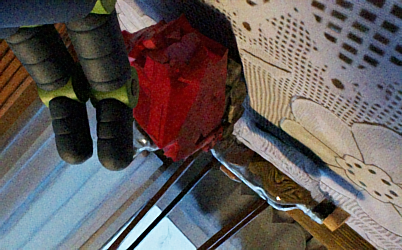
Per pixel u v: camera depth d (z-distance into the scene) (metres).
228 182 1.347
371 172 0.175
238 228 1.227
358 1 0.094
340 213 0.208
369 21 0.097
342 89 0.136
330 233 0.363
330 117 0.160
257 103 0.222
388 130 0.132
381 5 0.091
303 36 0.126
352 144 0.164
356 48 0.110
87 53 0.102
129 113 0.119
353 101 0.135
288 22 0.129
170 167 1.440
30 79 1.771
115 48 0.102
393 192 0.174
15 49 0.101
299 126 0.198
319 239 0.378
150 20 0.259
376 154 0.154
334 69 0.128
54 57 0.105
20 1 0.059
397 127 0.128
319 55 0.128
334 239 0.362
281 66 0.157
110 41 0.099
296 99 0.173
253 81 0.198
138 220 1.139
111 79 0.109
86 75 0.111
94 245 1.786
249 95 0.225
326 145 0.192
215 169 1.400
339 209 0.210
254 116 0.248
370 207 0.212
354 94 0.130
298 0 0.113
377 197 0.192
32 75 0.110
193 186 1.320
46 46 0.101
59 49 0.105
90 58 0.104
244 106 0.248
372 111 0.132
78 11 0.082
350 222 0.273
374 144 0.148
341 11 0.102
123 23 0.337
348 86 0.129
